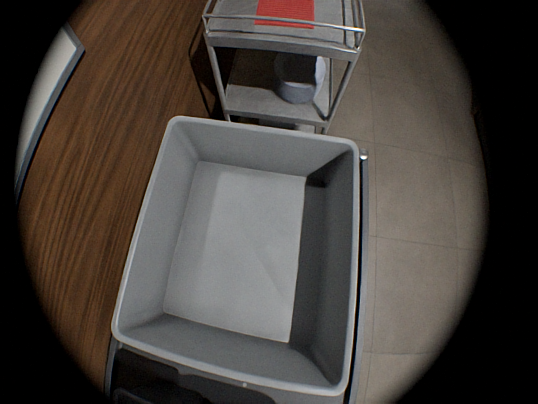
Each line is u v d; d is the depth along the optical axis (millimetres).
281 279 417
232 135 405
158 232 385
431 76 1626
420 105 1533
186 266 434
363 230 428
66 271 408
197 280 424
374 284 1167
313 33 634
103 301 534
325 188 468
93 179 468
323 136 369
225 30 657
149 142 677
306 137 373
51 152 351
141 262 343
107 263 543
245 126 384
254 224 454
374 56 1707
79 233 441
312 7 675
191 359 275
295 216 455
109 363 366
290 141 388
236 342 352
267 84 992
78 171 422
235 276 423
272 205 465
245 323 395
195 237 452
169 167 400
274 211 461
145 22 551
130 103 559
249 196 474
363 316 377
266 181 483
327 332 333
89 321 480
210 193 481
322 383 264
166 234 411
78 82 385
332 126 1502
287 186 477
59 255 388
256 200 470
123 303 304
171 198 417
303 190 472
